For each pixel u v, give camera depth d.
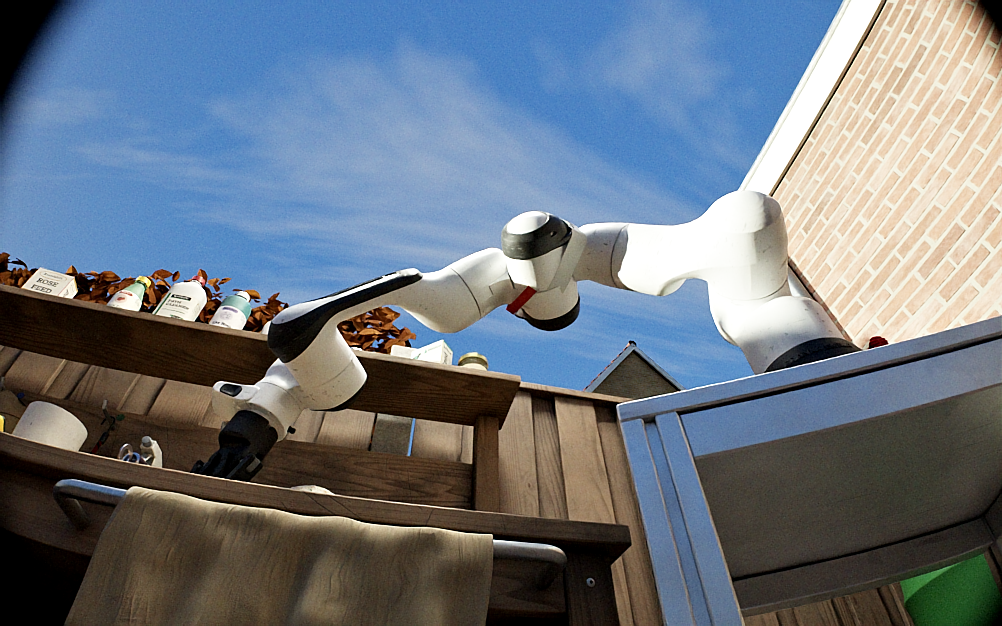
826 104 2.092
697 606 0.250
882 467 0.407
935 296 1.483
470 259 0.851
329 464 1.063
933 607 0.862
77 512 0.382
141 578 0.322
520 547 0.433
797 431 0.300
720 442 0.310
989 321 0.307
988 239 1.316
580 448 1.351
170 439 0.992
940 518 0.502
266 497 0.453
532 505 1.182
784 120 2.341
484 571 0.404
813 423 0.300
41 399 0.950
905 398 0.292
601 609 0.482
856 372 0.317
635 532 1.223
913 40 1.642
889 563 0.519
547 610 0.472
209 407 1.141
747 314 0.657
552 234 0.774
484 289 0.832
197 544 0.355
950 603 0.821
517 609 0.466
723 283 0.663
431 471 1.121
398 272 0.806
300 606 0.345
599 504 1.235
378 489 1.053
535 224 0.769
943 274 1.461
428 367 1.113
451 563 0.400
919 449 0.392
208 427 1.040
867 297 1.755
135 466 0.432
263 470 1.008
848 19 1.964
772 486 0.415
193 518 0.367
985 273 1.317
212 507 0.380
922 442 0.384
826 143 2.074
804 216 2.159
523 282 0.807
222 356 1.065
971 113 1.393
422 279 0.800
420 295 0.790
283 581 0.360
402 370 1.115
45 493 0.404
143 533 0.345
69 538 0.385
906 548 0.523
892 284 1.656
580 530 0.520
